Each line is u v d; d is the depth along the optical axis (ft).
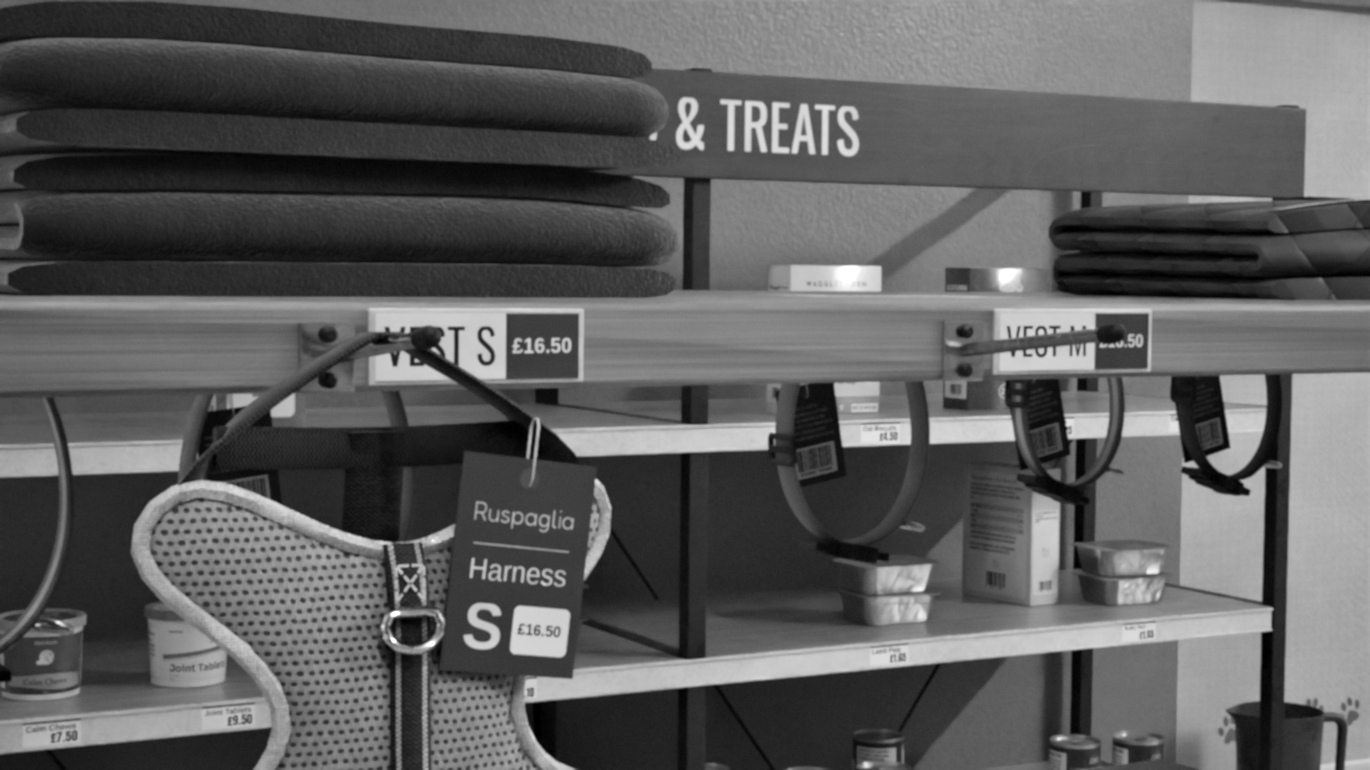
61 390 2.020
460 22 9.345
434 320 2.189
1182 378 4.709
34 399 8.547
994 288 9.316
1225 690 11.928
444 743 1.971
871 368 2.461
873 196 10.433
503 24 9.443
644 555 9.921
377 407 9.061
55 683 7.392
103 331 2.035
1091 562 9.817
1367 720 12.475
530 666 2.006
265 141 2.450
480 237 2.602
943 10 10.577
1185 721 11.797
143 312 2.053
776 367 2.399
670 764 10.044
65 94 2.318
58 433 3.518
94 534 8.689
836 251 10.346
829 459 4.324
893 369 2.476
